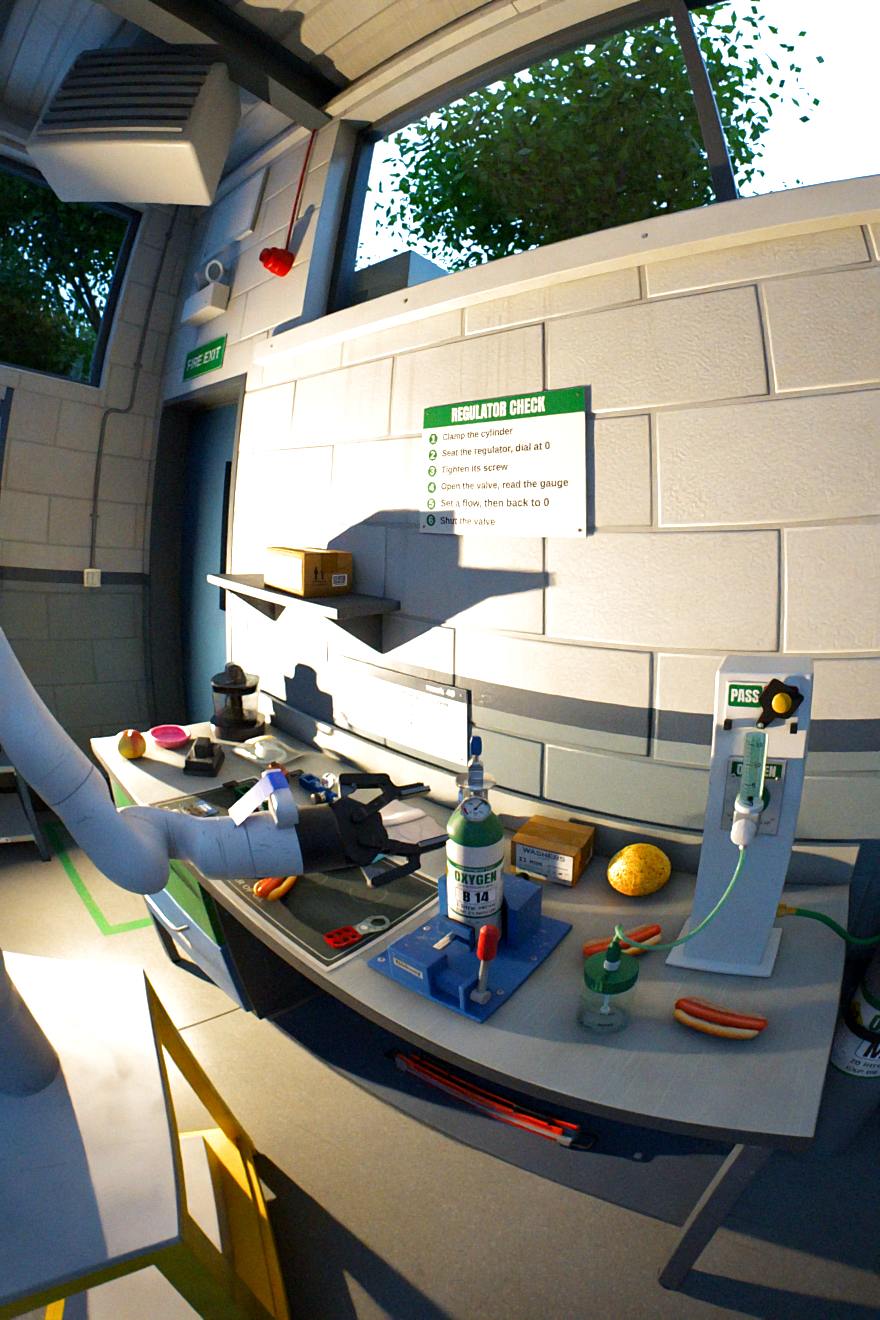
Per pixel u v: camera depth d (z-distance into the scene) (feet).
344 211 5.830
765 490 2.645
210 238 7.193
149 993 0.919
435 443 3.890
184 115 4.342
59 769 0.840
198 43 4.291
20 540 5.068
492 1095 1.203
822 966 1.156
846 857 1.810
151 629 6.321
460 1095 1.226
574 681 2.989
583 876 2.303
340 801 1.430
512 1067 0.844
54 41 3.897
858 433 2.428
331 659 4.128
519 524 3.386
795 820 1.486
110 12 3.858
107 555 6.252
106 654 5.889
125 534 6.575
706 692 2.574
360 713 3.824
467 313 3.996
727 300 2.945
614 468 3.144
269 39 5.011
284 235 5.904
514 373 3.655
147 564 6.659
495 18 4.565
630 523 3.023
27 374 5.396
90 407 6.287
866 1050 0.765
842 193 2.494
